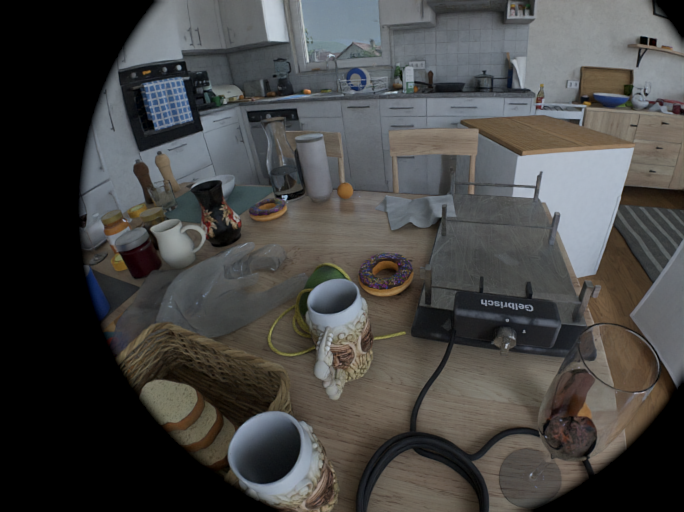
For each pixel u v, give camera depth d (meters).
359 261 0.595
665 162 2.115
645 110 2.049
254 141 2.808
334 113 2.461
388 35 2.613
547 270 0.502
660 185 2.208
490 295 0.388
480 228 0.641
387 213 0.782
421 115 2.292
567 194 1.275
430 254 0.606
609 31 2.124
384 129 2.422
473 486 0.243
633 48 2.126
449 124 2.273
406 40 2.564
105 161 1.517
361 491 0.234
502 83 2.544
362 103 2.362
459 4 2.032
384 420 0.316
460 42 2.467
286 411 0.291
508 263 0.526
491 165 1.398
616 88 2.278
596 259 1.516
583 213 1.344
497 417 0.311
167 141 1.950
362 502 0.226
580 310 0.381
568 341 0.370
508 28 2.320
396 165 1.354
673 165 2.105
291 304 0.492
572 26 2.189
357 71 2.392
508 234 0.614
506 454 0.273
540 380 0.347
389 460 0.269
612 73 2.255
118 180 1.627
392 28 2.456
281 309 0.482
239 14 2.443
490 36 2.385
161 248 0.554
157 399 0.270
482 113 2.173
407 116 2.330
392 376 0.368
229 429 0.280
